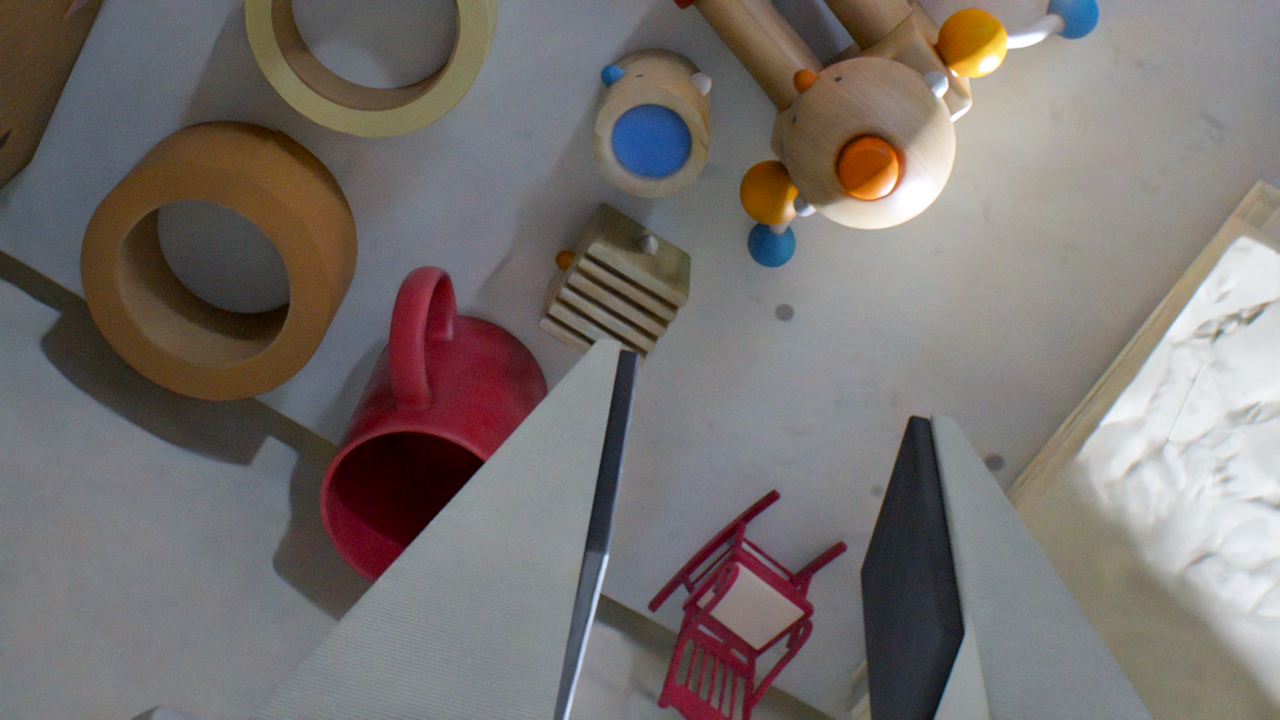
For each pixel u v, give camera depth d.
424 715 0.100
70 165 0.738
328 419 0.756
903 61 0.597
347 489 0.685
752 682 0.706
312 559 0.712
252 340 0.715
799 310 0.707
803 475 0.729
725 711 0.761
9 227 0.752
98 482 0.686
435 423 0.642
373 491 0.706
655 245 0.673
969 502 0.136
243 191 0.673
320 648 0.104
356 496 0.691
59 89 0.716
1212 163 0.663
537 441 0.134
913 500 0.141
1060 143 0.670
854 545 0.736
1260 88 0.652
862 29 0.631
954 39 0.592
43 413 0.705
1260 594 0.675
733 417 0.726
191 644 0.633
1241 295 0.639
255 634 0.655
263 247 0.736
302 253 0.677
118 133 0.730
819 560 0.732
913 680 0.125
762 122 0.686
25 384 0.715
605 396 0.143
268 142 0.703
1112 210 0.675
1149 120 0.662
